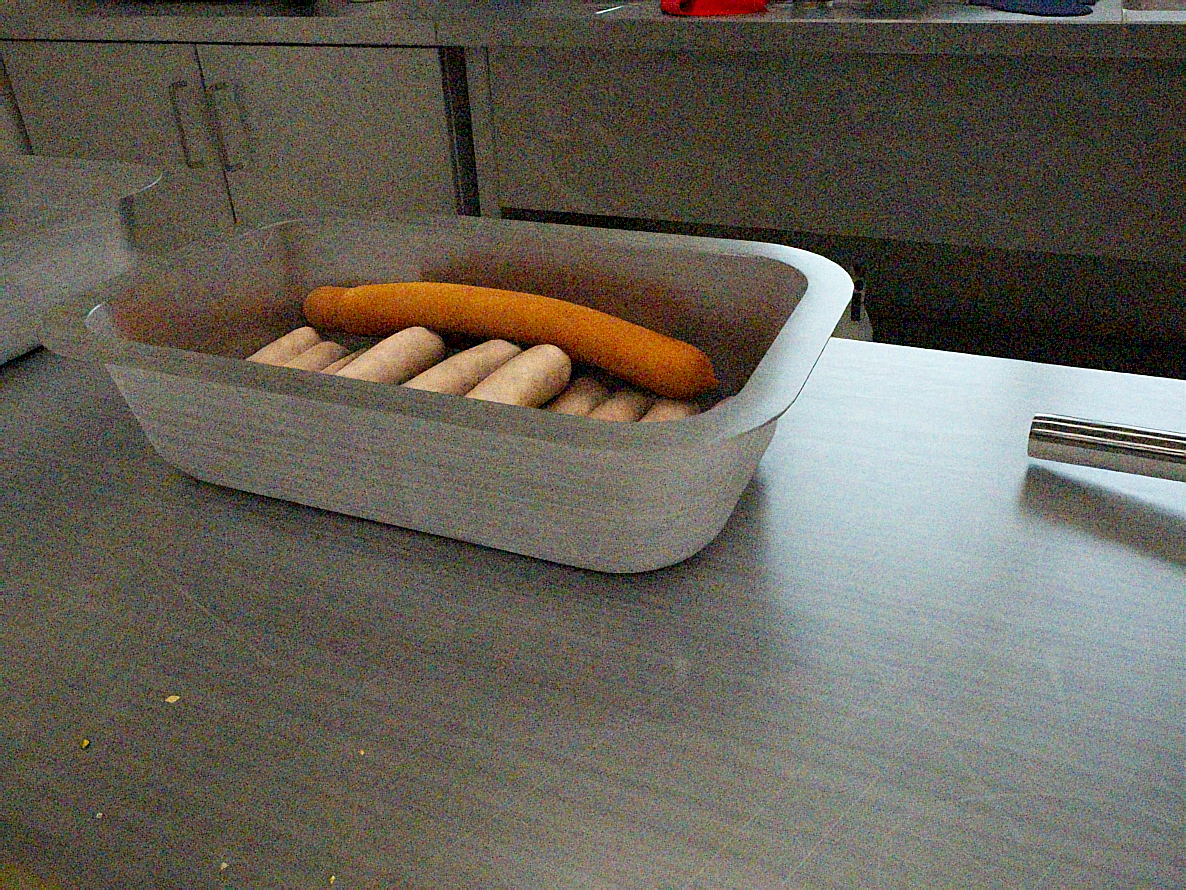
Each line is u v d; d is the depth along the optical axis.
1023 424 0.380
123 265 0.514
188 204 1.928
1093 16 1.212
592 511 0.287
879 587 0.301
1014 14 1.258
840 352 0.442
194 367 0.306
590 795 0.239
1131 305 1.937
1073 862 0.217
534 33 1.470
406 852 0.228
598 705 0.265
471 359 0.359
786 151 1.449
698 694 0.266
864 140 1.397
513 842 0.229
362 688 0.275
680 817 0.233
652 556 0.295
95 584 0.322
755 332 0.374
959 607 0.291
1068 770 0.238
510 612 0.300
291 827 0.236
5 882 0.209
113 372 0.342
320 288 0.436
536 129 1.592
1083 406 0.389
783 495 0.346
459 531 0.318
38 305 0.473
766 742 0.251
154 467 0.385
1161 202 1.286
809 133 1.423
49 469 0.388
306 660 0.286
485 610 0.301
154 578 0.323
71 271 0.484
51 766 0.256
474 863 0.225
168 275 0.386
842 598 0.297
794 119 1.422
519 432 0.261
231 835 0.235
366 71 1.629
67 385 0.454
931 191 1.394
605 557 0.297
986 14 1.270
